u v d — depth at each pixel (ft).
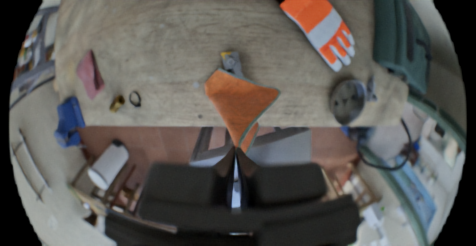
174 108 1.058
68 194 2.758
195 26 0.777
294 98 1.048
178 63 0.894
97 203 2.925
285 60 0.908
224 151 1.459
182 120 1.111
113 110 0.944
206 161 1.430
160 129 4.447
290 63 0.918
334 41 0.730
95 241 3.212
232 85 0.911
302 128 1.387
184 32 0.791
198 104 1.051
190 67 0.914
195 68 0.920
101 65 0.807
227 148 1.489
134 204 7.400
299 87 1.005
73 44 0.598
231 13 0.746
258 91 0.880
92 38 0.655
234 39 0.836
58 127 0.716
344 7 0.653
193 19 0.751
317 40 0.739
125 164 5.215
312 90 1.016
